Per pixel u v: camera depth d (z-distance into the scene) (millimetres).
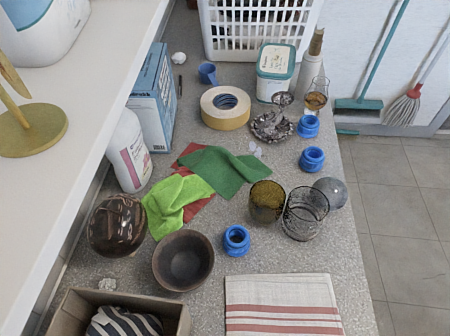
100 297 511
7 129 252
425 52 1632
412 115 1844
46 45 301
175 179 750
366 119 2014
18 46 292
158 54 745
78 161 237
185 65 1086
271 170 784
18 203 215
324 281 608
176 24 1264
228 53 1062
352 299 594
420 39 1582
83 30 359
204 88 1004
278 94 816
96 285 617
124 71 310
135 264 641
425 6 1462
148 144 801
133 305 525
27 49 295
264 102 942
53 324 461
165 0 424
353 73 1758
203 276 579
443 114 1915
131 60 321
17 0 264
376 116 1888
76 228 673
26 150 238
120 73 307
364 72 1748
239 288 599
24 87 205
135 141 656
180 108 944
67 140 251
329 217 702
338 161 803
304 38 1001
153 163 809
